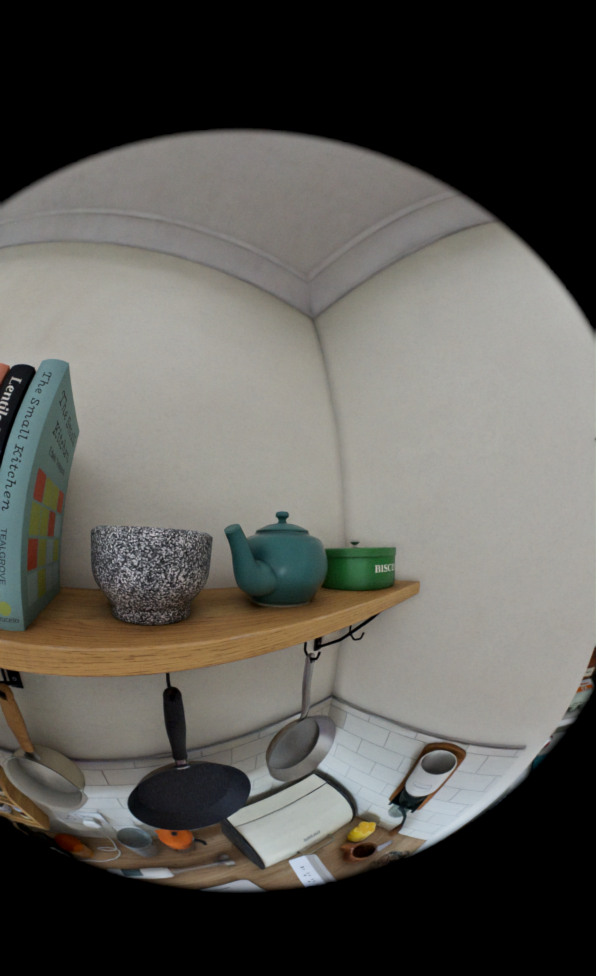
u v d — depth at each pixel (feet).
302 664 1.616
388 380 1.664
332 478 2.035
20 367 0.418
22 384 0.432
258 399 1.724
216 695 1.239
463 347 0.989
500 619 0.774
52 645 0.370
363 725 1.330
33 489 0.490
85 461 1.079
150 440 1.273
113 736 0.853
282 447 1.772
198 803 0.664
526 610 0.624
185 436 1.386
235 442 1.561
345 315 2.022
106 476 1.130
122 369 1.215
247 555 0.809
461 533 1.145
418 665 1.184
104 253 1.106
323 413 2.129
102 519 1.097
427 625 1.230
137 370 1.265
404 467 1.571
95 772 0.659
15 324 0.796
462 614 1.026
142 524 1.200
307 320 2.418
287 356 2.015
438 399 1.280
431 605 1.245
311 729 1.271
